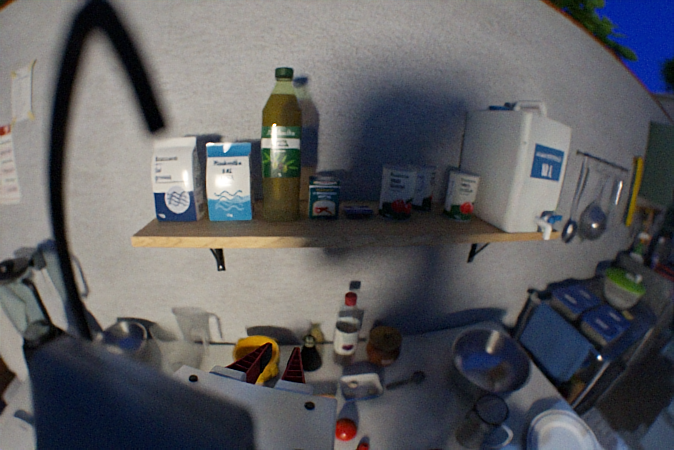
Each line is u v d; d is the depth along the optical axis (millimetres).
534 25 536
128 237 626
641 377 953
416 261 781
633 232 1015
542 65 590
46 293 640
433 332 886
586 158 743
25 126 434
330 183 500
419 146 650
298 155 463
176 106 529
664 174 690
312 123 595
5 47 302
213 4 449
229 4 456
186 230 436
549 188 476
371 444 497
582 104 654
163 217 469
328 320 820
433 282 824
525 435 446
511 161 472
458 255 799
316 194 505
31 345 397
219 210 483
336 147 625
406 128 628
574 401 580
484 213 572
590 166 761
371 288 794
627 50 498
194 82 516
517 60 580
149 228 433
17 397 328
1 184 463
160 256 662
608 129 709
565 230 856
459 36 545
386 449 482
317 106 582
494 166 528
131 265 658
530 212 491
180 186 454
